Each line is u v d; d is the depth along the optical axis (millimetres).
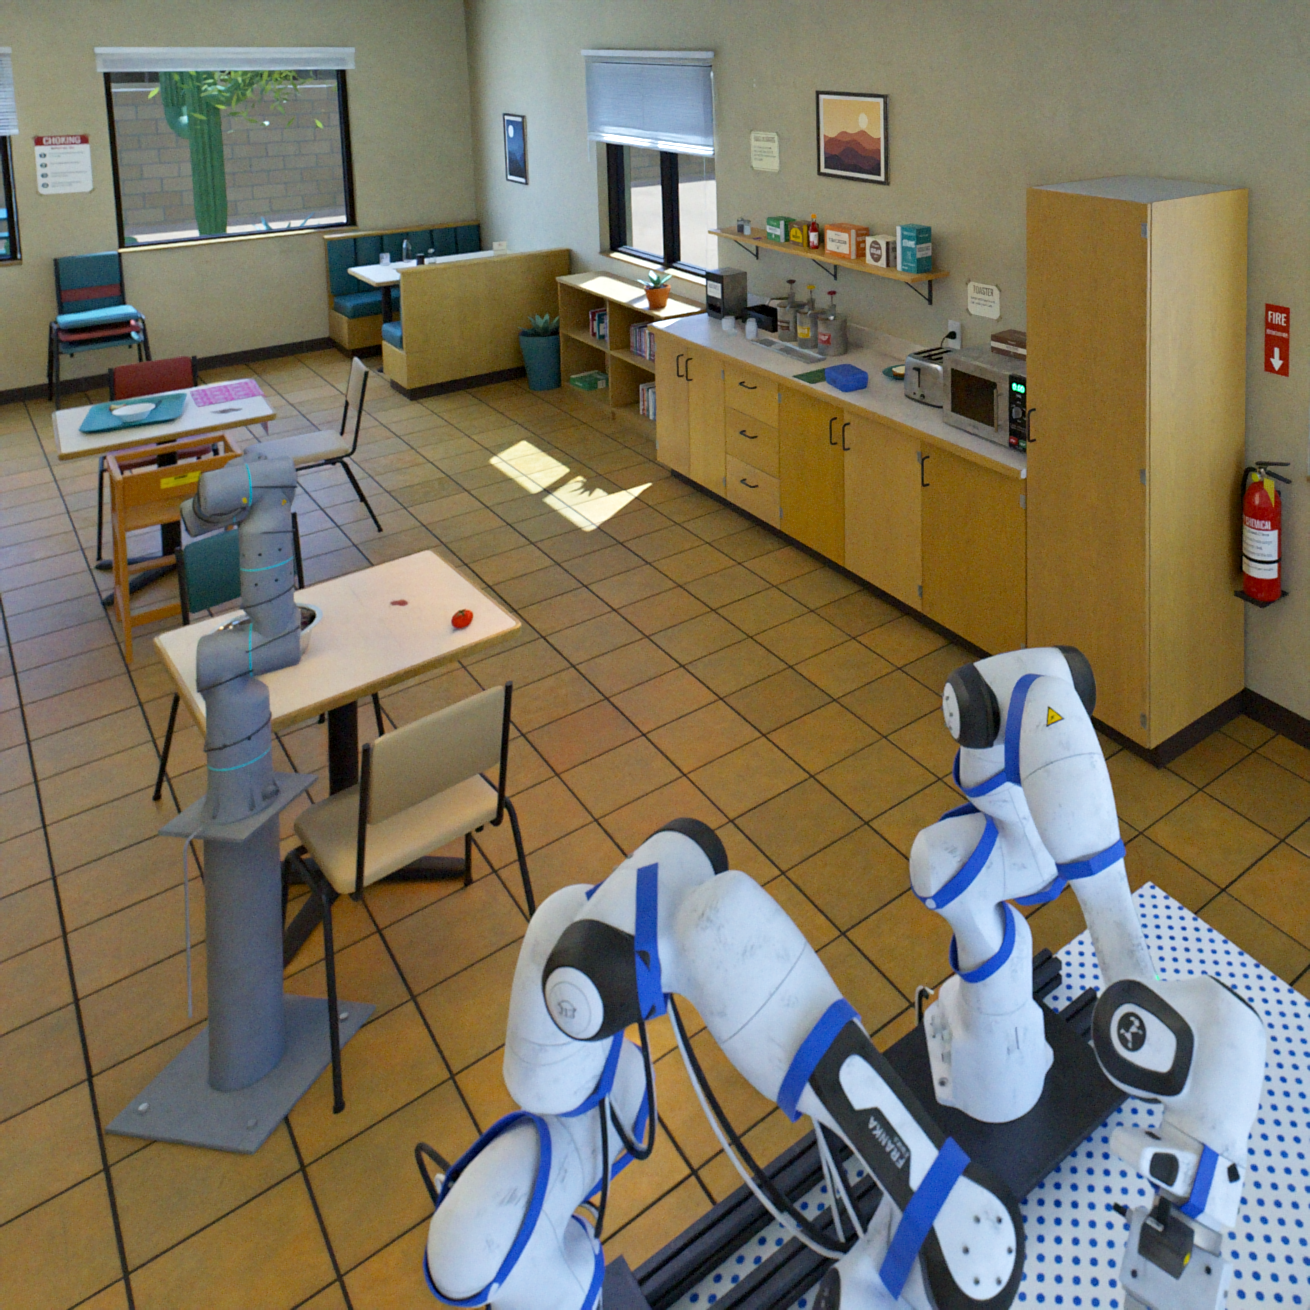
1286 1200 1687
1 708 4590
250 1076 2936
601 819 3820
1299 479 4090
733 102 6827
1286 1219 1662
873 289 5914
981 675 1591
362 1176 2718
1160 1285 1191
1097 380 3988
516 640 4922
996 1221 1086
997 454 4441
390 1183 2699
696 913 1189
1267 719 4276
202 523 3071
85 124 8461
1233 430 4177
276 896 2958
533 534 5937
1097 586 4066
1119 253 3866
